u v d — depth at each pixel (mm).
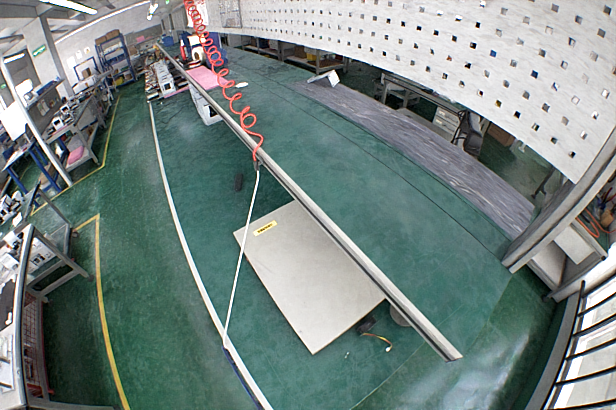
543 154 248
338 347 599
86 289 1377
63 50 4446
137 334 1216
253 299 701
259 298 703
